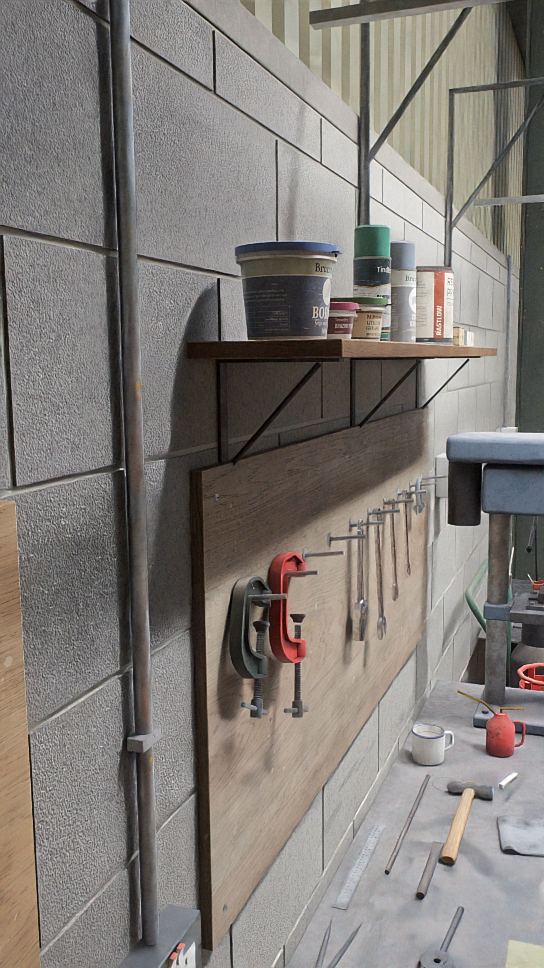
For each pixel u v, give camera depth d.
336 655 1.694
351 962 1.517
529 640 3.199
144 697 0.973
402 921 1.626
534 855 1.834
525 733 2.423
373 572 1.944
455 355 1.751
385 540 2.040
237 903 1.265
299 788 1.513
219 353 1.064
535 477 2.384
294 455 1.417
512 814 2.001
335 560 1.661
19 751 0.768
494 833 1.922
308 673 1.534
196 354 1.075
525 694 2.618
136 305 0.915
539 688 3.067
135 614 0.959
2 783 0.748
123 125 0.885
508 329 4.279
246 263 1.089
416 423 2.317
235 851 1.250
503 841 1.868
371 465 1.888
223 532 1.163
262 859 1.355
